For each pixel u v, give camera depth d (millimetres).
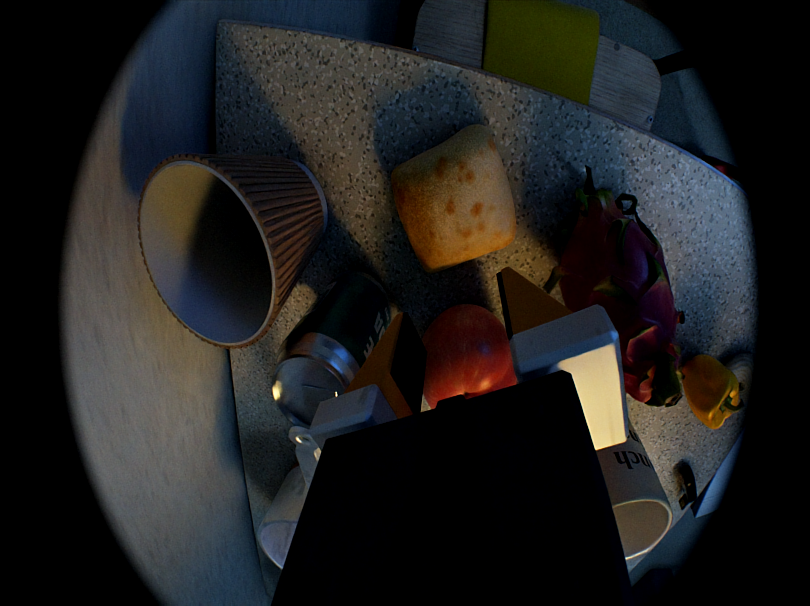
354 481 67
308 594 51
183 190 190
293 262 194
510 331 91
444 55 447
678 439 300
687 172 206
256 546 595
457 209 209
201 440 354
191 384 319
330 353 191
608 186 222
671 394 165
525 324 86
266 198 169
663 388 170
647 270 177
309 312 221
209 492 389
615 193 223
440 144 213
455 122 224
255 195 162
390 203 255
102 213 181
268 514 337
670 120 765
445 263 233
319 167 253
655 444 307
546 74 432
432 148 215
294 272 196
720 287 232
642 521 256
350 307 225
